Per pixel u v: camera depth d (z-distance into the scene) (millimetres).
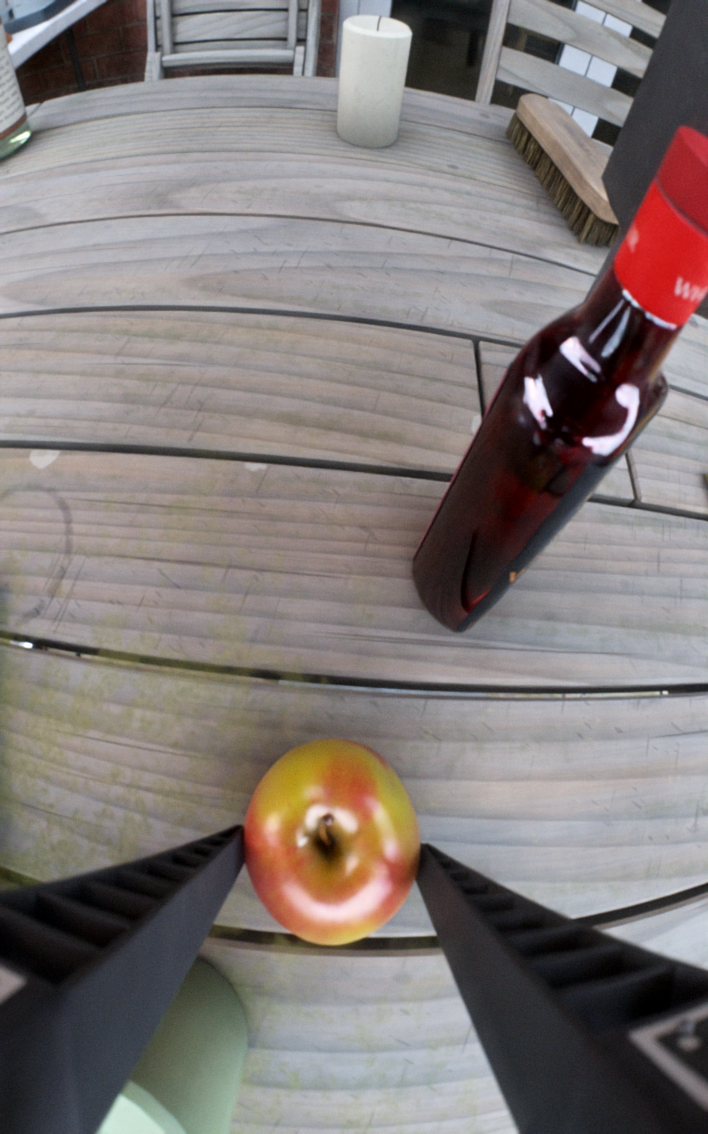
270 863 121
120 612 194
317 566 211
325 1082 133
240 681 191
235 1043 117
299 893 117
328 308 271
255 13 795
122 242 284
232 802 172
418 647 202
